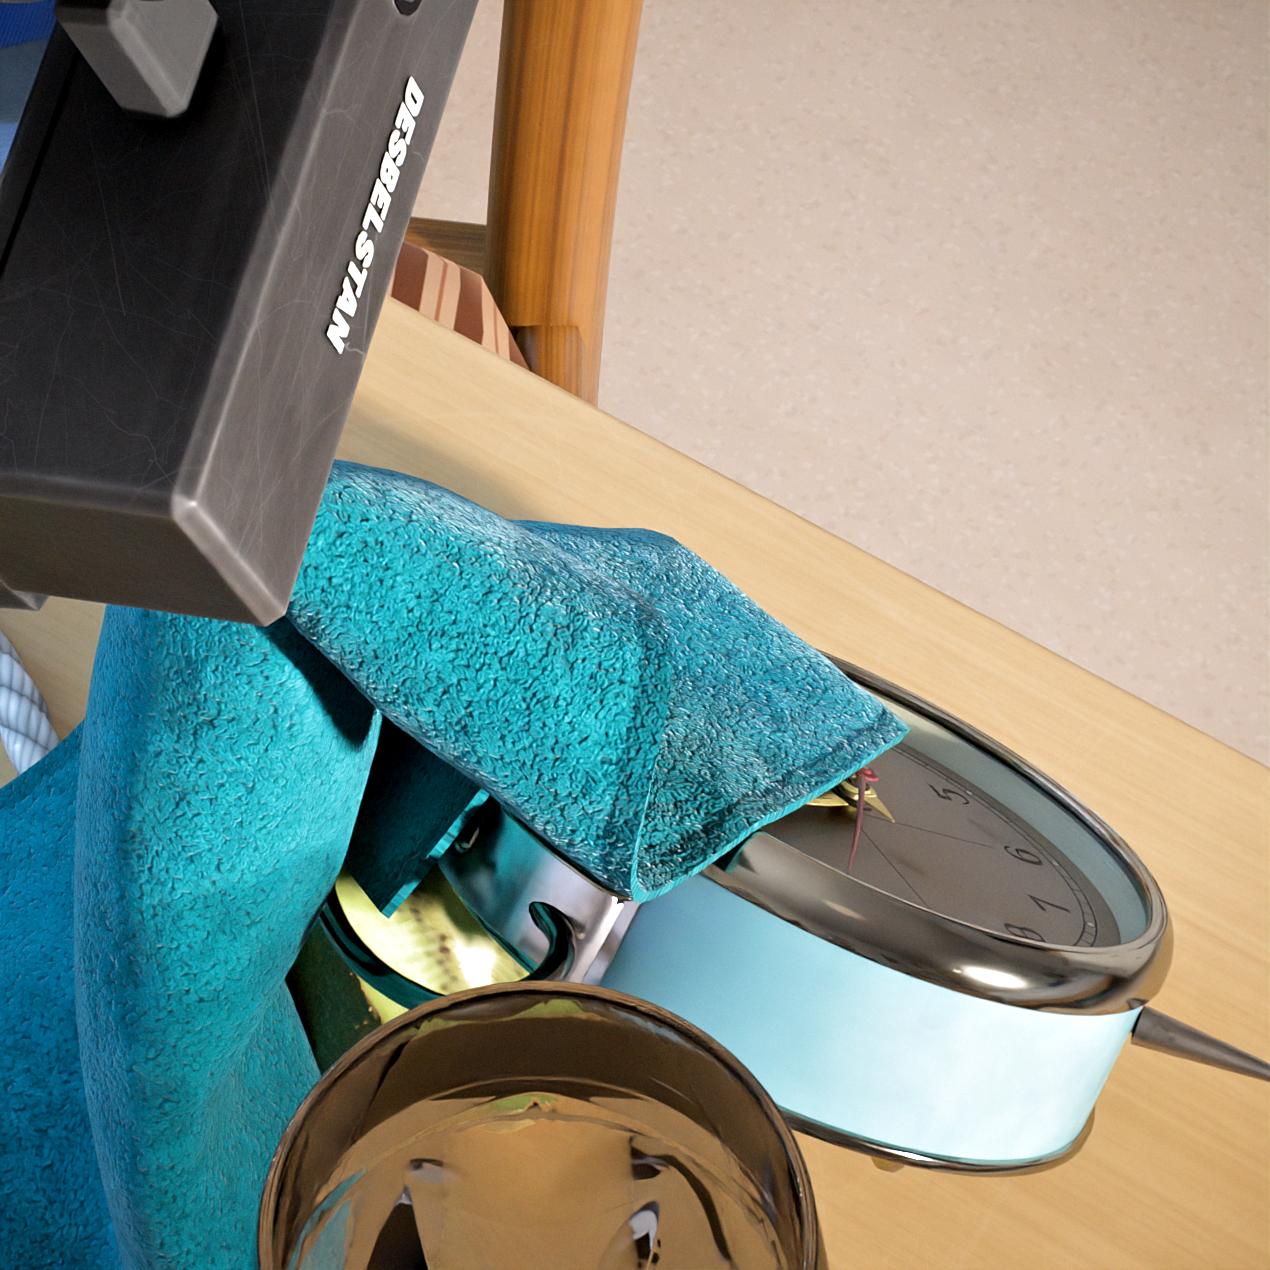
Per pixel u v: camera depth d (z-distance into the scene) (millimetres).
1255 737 1511
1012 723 655
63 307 338
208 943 527
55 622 663
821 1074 532
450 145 1667
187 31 339
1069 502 1570
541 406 689
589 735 491
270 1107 568
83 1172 597
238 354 332
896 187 1657
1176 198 1656
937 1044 534
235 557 336
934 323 1618
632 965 535
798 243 1640
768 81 1688
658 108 1679
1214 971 630
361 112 349
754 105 1681
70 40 351
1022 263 1636
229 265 335
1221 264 1637
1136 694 1521
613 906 534
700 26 1705
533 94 1017
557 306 1079
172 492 326
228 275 335
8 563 350
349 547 487
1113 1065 621
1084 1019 547
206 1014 530
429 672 491
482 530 502
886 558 1554
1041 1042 542
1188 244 1643
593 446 685
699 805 527
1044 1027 541
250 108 342
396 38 354
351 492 490
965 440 1586
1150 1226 606
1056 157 1667
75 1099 600
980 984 530
